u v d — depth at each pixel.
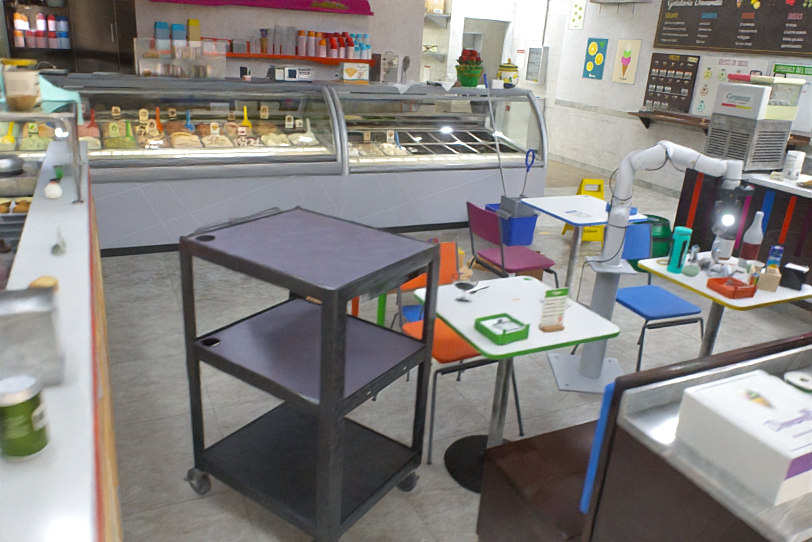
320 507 1.981
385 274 1.889
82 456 0.903
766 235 4.607
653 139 8.238
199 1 6.928
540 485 1.947
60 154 2.853
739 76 4.666
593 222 3.746
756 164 4.660
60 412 0.999
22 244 1.713
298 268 1.847
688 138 7.743
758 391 1.396
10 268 1.813
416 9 8.443
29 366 1.045
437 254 2.133
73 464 0.885
